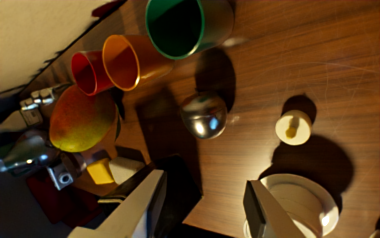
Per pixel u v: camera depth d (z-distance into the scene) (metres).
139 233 0.068
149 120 0.393
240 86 0.264
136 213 0.071
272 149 0.272
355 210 0.237
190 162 0.373
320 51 0.200
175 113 0.347
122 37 0.348
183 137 0.359
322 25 0.190
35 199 1.618
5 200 1.441
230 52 0.254
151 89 0.357
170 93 0.336
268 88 0.245
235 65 0.257
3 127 0.660
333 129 0.220
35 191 1.575
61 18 0.314
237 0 0.225
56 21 0.318
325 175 0.244
